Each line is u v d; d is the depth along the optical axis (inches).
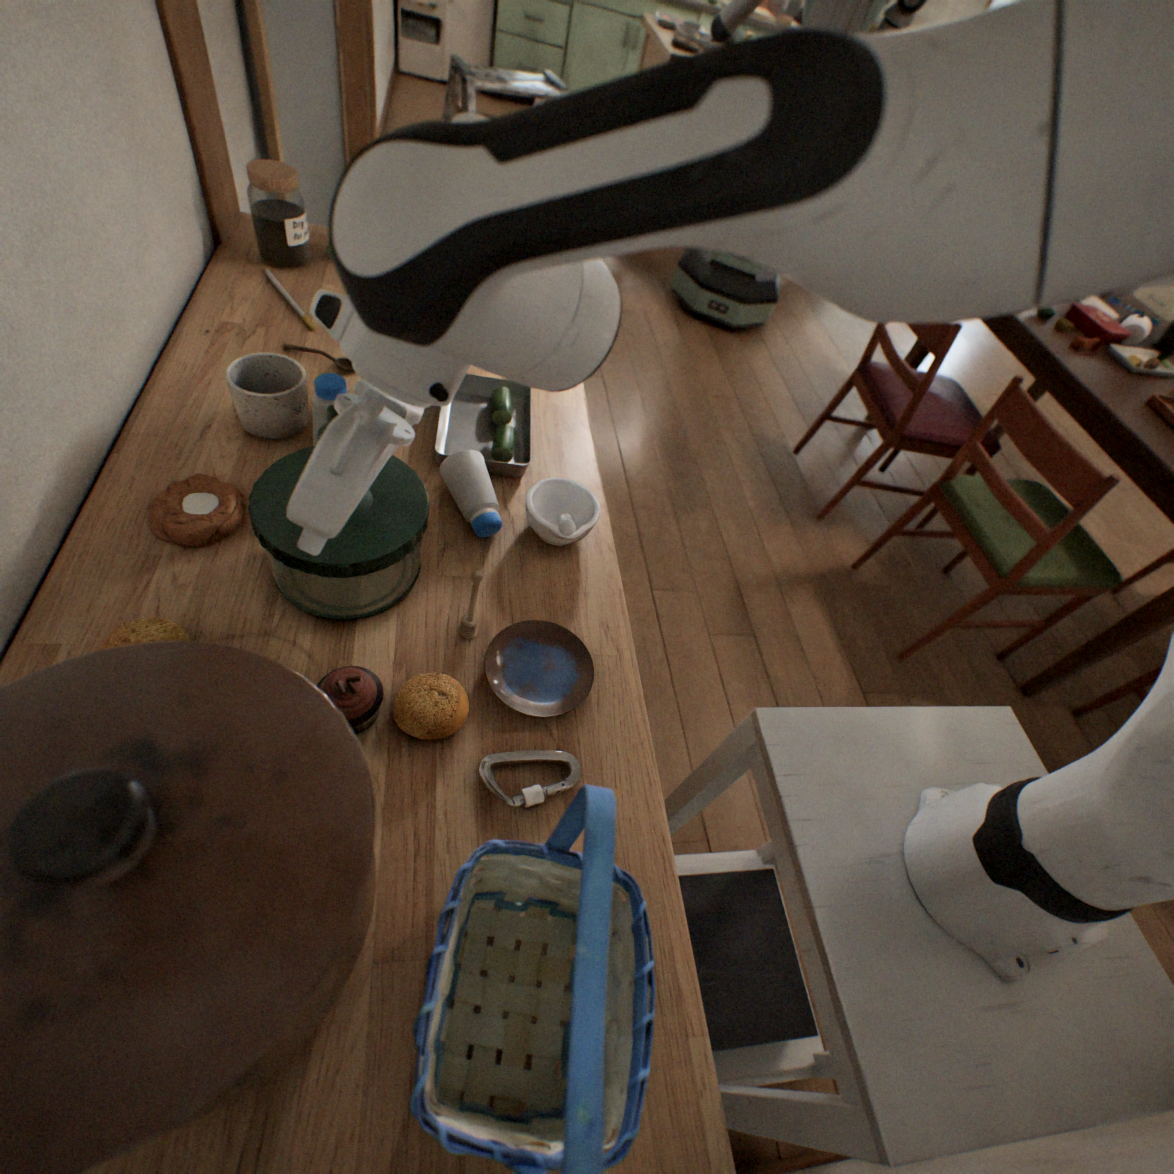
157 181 34.08
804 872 24.20
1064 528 58.26
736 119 8.69
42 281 24.68
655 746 63.10
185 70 36.10
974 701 76.74
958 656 81.01
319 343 38.63
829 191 8.75
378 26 132.35
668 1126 18.86
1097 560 68.77
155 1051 9.97
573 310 13.81
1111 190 8.08
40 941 10.21
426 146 10.75
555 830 18.22
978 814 23.42
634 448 92.46
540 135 9.81
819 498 95.34
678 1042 20.24
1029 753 30.49
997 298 9.77
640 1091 15.71
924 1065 20.98
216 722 13.07
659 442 94.80
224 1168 16.29
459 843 22.53
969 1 192.15
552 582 31.05
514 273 11.10
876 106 8.34
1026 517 61.82
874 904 24.03
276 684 14.29
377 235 10.95
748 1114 27.09
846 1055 21.33
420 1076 14.53
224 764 12.55
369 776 13.69
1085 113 7.84
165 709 12.99
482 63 174.77
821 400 114.19
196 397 33.36
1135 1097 21.91
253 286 40.79
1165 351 83.53
